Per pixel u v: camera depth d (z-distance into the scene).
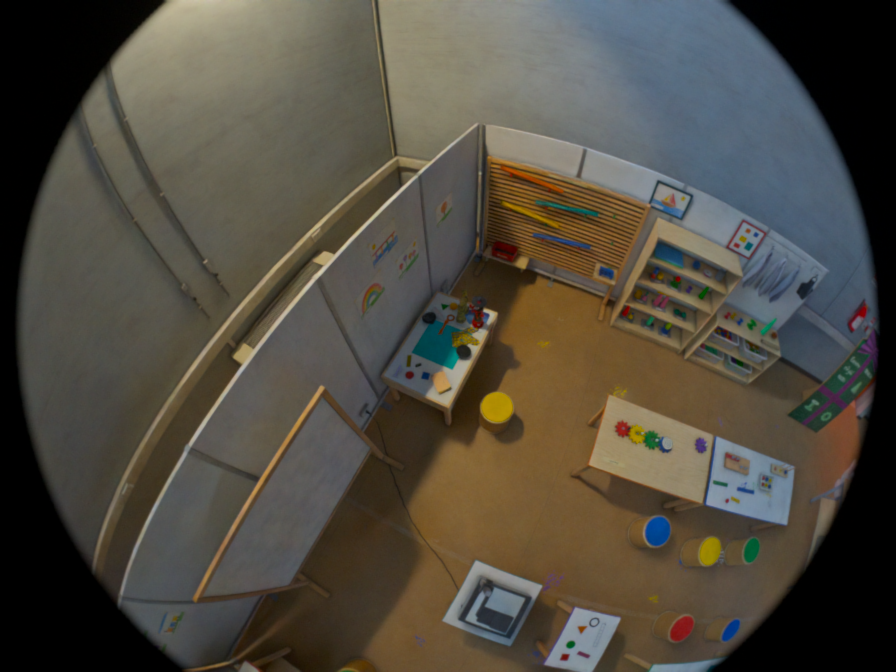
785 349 2.915
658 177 2.304
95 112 0.772
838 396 1.924
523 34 2.109
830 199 1.422
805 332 2.547
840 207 1.354
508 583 1.827
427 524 2.483
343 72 2.463
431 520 2.503
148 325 1.762
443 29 2.325
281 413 1.748
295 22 1.707
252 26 1.428
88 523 1.184
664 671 1.097
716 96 1.670
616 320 3.437
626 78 2.023
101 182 1.072
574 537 2.339
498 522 2.470
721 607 1.617
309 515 1.855
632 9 1.483
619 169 2.452
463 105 2.960
